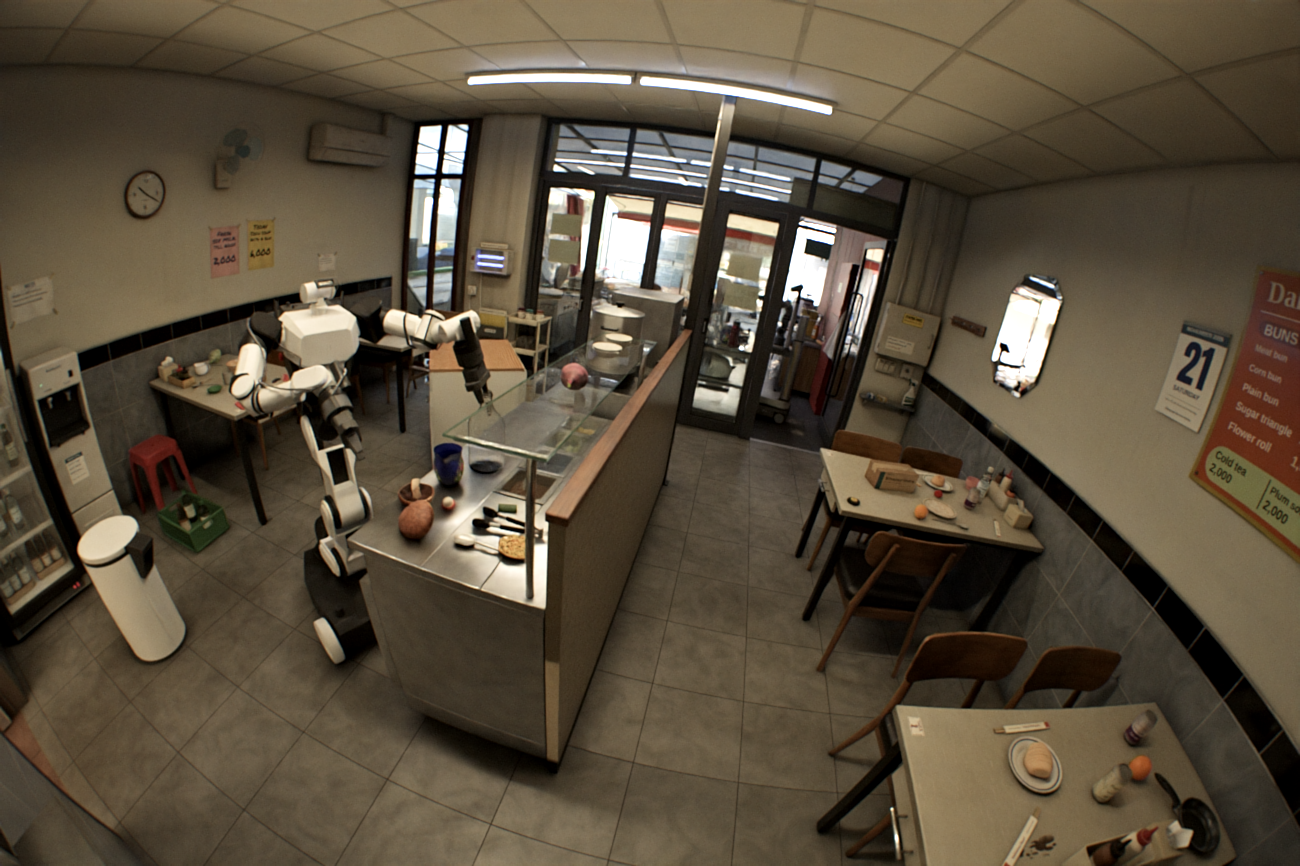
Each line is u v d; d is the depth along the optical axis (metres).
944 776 0.823
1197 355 1.071
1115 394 1.571
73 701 0.712
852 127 2.522
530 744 1.317
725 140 2.476
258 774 0.976
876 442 2.789
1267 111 0.403
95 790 0.522
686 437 4.324
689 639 2.112
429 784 1.209
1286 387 0.646
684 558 2.689
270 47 1.409
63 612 0.975
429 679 1.266
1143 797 0.631
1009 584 2.122
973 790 0.777
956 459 2.723
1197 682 0.795
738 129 3.240
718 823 1.282
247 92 1.853
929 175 3.059
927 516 2.050
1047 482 1.999
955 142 2.154
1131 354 1.476
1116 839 0.503
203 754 0.923
